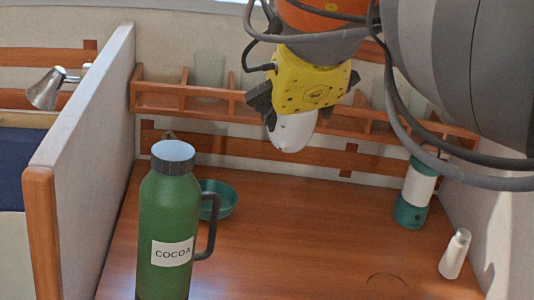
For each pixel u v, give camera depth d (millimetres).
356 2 357
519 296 665
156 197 718
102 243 942
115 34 980
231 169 1222
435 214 1048
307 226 1030
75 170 670
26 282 1382
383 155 1110
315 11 343
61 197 613
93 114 743
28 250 1333
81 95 722
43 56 1161
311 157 1157
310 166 1179
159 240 750
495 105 190
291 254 958
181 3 1020
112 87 874
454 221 1009
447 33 199
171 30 1070
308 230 1018
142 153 1260
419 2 215
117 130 976
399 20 239
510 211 740
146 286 816
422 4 213
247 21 421
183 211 719
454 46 197
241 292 880
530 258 643
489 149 842
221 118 1027
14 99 1222
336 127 987
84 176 728
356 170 1145
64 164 610
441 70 216
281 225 1035
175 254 762
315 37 336
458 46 194
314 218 1052
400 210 1008
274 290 879
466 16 182
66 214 647
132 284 907
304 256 951
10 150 1183
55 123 649
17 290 1412
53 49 1146
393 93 281
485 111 201
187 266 791
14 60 1181
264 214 1069
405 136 249
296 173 1199
